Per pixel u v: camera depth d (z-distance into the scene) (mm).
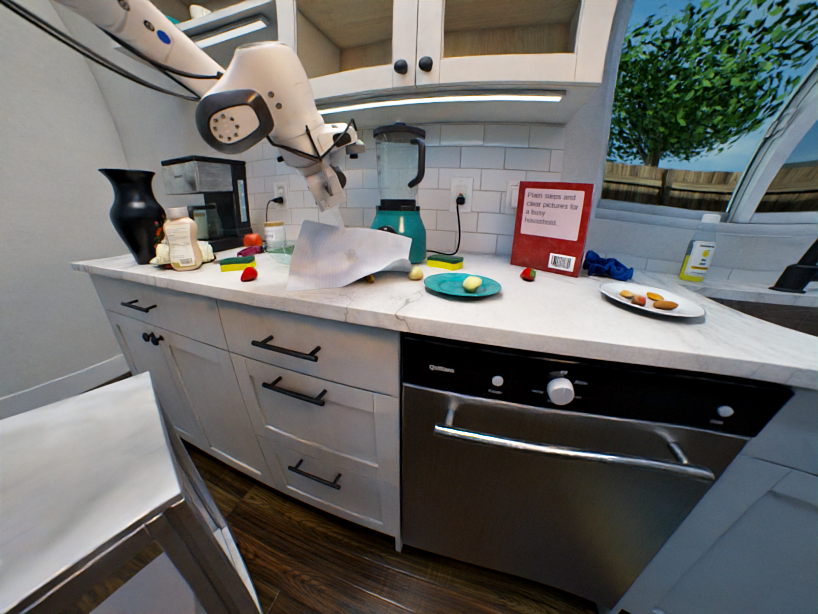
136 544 258
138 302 733
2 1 236
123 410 393
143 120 1243
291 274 573
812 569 401
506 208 888
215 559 335
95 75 1236
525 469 479
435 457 533
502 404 445
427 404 490
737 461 366
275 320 548
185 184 790
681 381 342
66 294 1231
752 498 379
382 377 513
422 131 657
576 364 384
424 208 977
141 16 280
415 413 505
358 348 506
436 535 644
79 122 1213
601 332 378
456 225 965
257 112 317
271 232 976
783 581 423
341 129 407
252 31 706
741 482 375
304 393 611
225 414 780
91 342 1340
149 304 711
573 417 415
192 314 644
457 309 454
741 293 637
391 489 635
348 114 780
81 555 230
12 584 222
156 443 342
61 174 1178
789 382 292
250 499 885
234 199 957
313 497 788
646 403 368
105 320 1395
